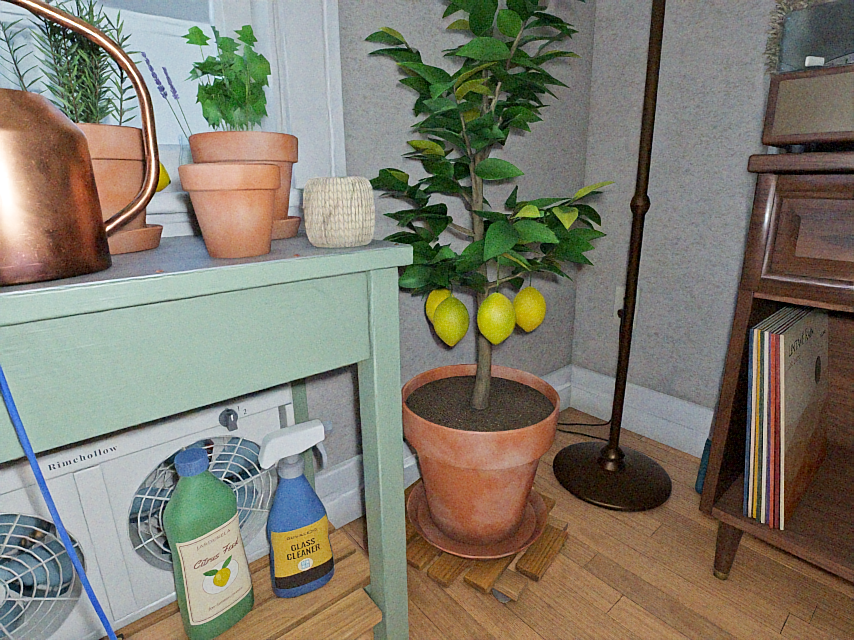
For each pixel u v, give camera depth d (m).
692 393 1.172
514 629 0.719
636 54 1.126
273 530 0.604
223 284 0.379
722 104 1.005
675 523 0.939
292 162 0.578
